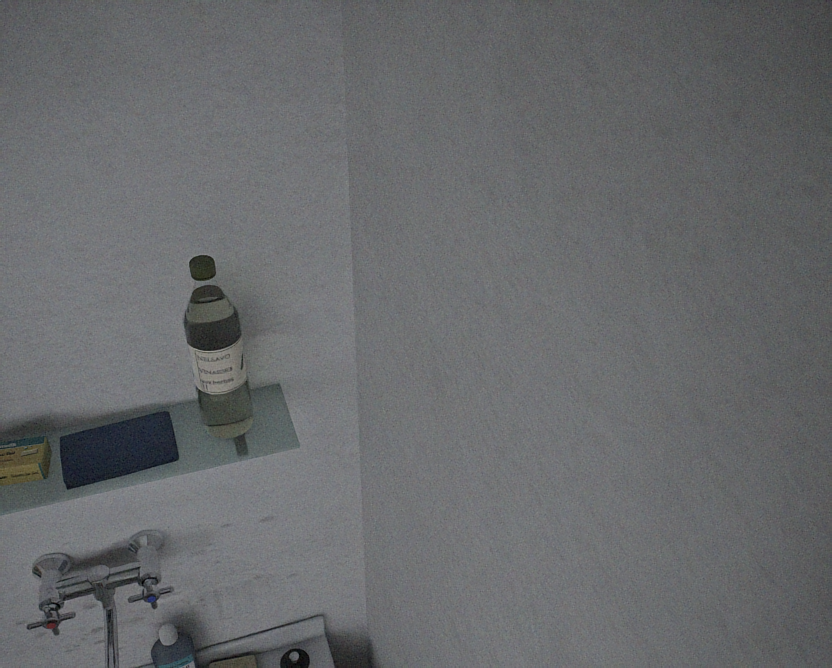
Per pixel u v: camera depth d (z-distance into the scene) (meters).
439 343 0.865
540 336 0.616
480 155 0.661
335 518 1.516
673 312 0.444
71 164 0.990
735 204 0.380
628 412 0.511
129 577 1.324
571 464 0.606
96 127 0.974
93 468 1.123
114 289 1.103
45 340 1.113
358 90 0.985
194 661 1.517
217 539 1.445
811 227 0.338
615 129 0.465
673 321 0.446
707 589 0.463
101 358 1.158
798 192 0.341
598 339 0.531
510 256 0.642
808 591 0.381
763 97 0.350
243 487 1.393
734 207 0.381
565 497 0.628
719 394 0.419
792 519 0.383
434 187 0.785
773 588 0.406
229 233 1.112
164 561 1.433
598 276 0.515
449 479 0.925
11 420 1.167
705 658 0.478
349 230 1.171
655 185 0.438
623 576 0.559
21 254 1.033
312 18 0.984
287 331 1.237
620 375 0.512
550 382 0.615
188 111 0.999
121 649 1.530
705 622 0.471
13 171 0.972
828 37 0.311
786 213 0.350
